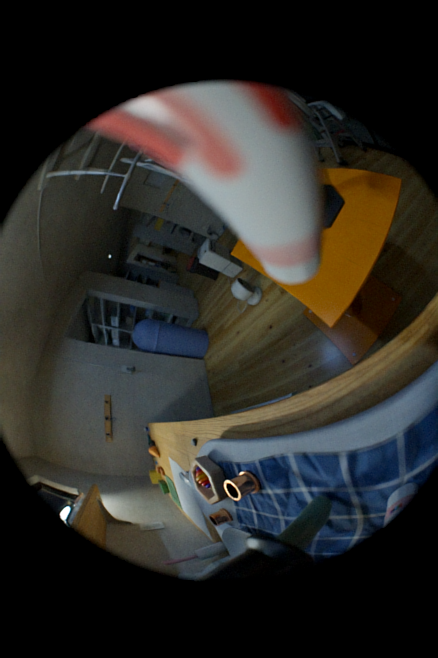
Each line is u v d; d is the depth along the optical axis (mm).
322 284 202
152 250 5807
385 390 65
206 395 1768
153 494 460
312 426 116
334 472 56
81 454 482
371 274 554
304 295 231
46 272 521
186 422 364
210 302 2258
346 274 166
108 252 2247
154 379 1485
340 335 720
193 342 1927
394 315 426
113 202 1238
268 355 1191
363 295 604
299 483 74
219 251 1518
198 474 162
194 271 1974
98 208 945
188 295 2877
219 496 116
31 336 436
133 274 3955
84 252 1208
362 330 600
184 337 1857
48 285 619
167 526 171
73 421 623
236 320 1637
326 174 158
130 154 576
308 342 917
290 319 1074
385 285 467
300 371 923
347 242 159
